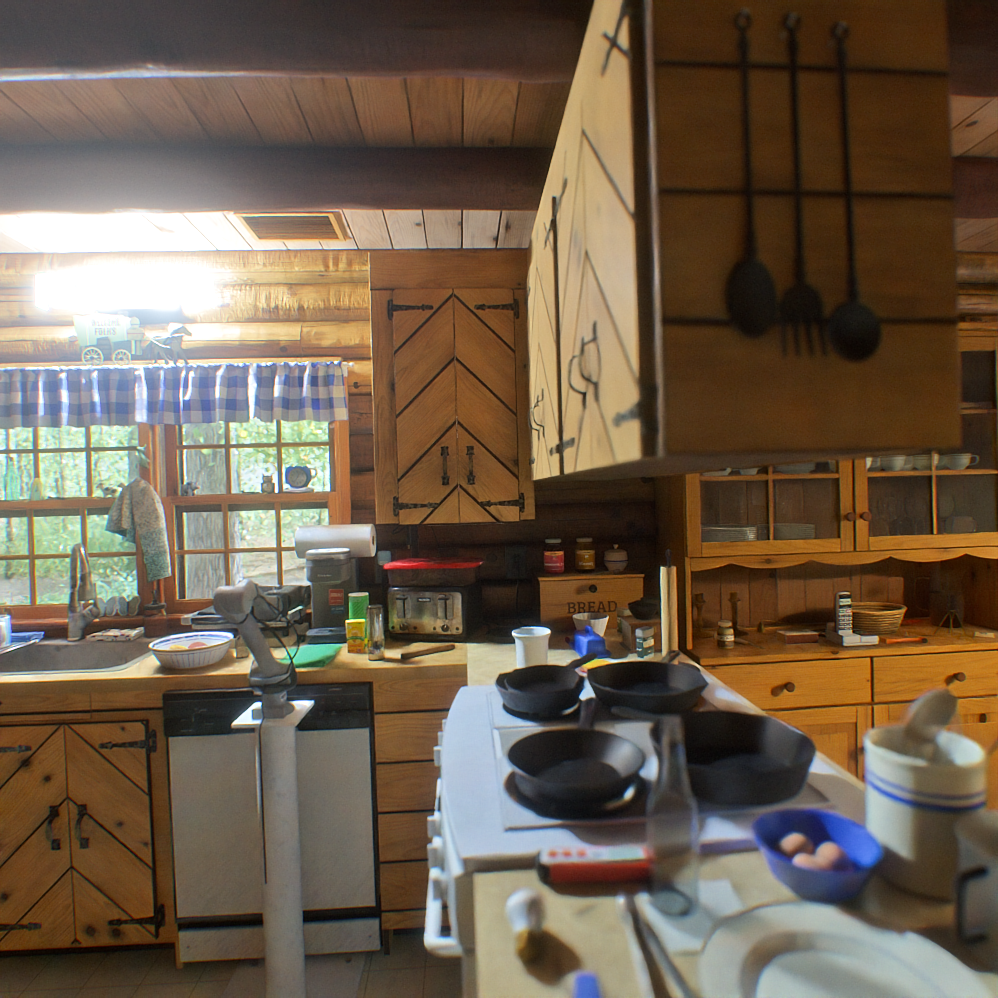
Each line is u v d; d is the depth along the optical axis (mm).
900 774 762
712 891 772
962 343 2259
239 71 1200
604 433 995
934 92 762
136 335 2366
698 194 746
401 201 1789
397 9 1124
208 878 1821
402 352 2102
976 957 644
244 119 1608
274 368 2373
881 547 2243
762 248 748
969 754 797
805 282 729
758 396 749
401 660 1926
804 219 751
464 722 1345
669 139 739
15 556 2421
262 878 1685
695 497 2194
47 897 1794
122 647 2282
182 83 1456
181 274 2311
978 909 642
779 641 2279
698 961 658
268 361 2457
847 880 708
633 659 1864
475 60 1200
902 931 656
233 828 1825
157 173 1677
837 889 714
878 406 759
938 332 764
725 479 2203
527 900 703
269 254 2454
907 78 759
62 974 1836
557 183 1368
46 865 1794
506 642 2099
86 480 2484
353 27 1133
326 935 1860
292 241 2378
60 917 1797
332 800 1845
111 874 1807
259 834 1695
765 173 747
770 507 2214
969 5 1197
